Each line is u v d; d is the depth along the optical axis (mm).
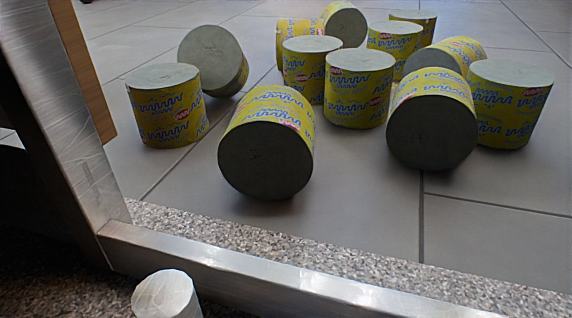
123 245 270
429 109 371
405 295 223
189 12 1252
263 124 325
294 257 314
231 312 270
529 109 413
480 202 366
